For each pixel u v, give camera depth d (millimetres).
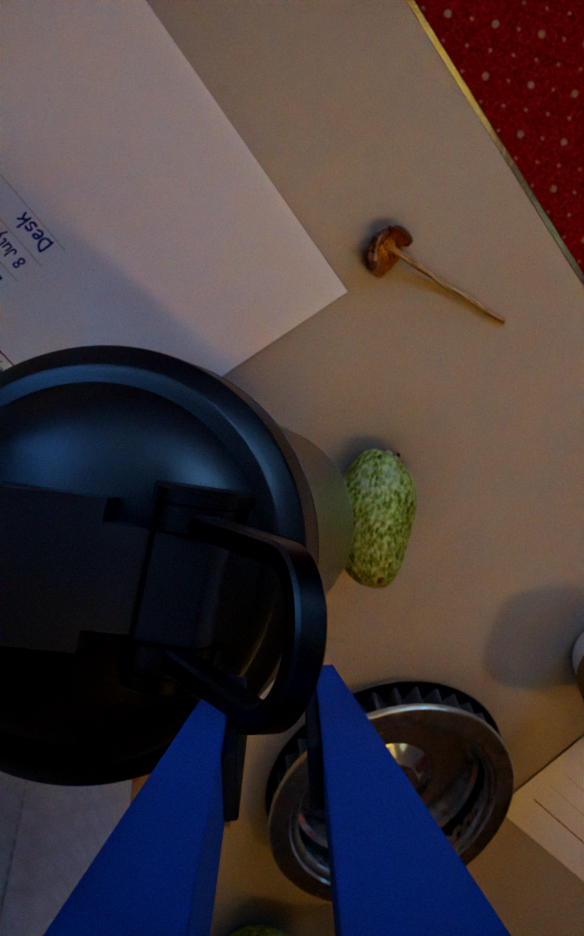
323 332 386
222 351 376
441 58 359
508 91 1287
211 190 353
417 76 359
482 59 1261
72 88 327
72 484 172
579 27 1283
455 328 402
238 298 370
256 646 178
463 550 446
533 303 409
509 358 415
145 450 176
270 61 342
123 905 84
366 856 90
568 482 449
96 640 167
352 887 85
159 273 358
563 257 405
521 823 523
